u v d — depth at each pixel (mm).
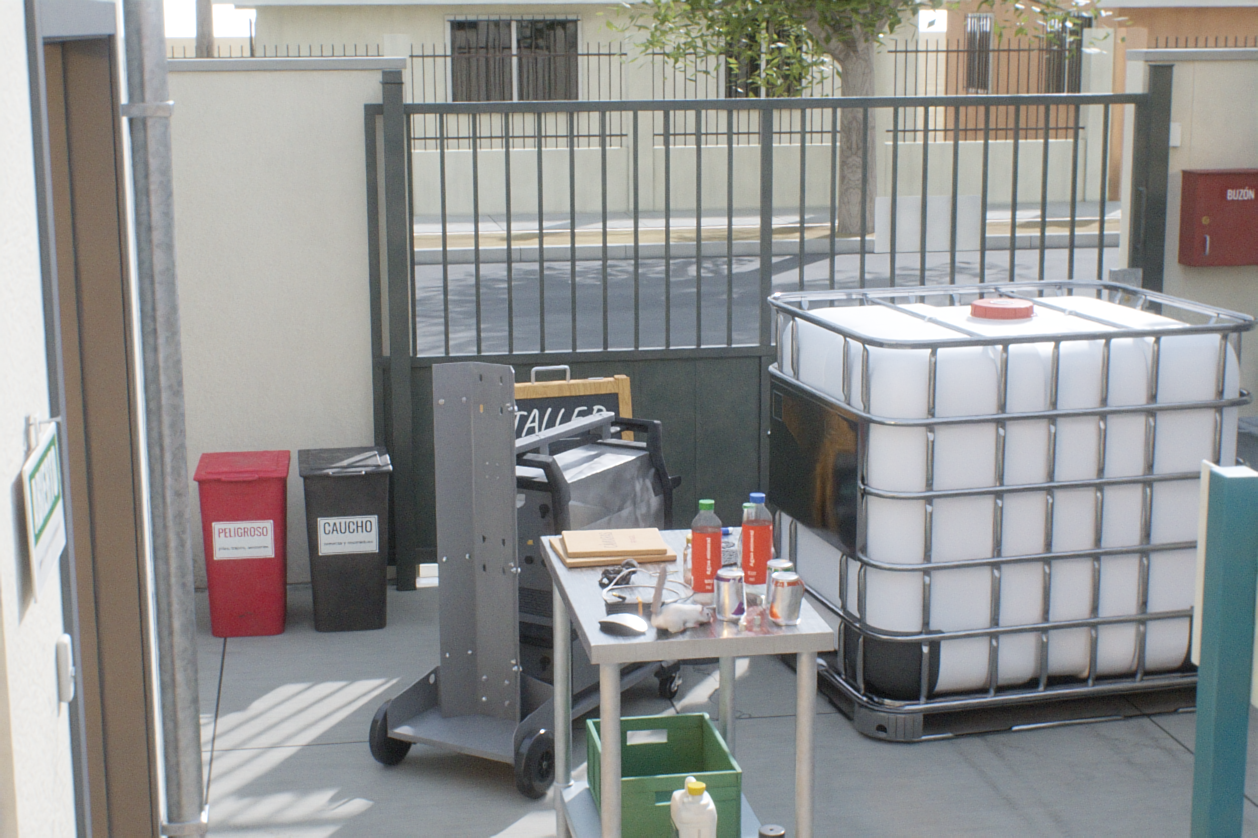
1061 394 5677
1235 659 2501
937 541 5645
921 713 5698
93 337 3420
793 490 6186
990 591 5721
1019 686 5920
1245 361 7837
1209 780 2529
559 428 5746
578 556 4533
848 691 5844
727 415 7489
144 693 3557
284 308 7212
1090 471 5735
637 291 7338
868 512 5700
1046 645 5777
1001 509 5654
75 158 3358
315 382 7281
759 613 4141
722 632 4014
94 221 3383
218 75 7020
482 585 5546
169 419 3601
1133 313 6182
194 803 3751
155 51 3479
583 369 7369
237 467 6700
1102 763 5563
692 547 4212
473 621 5575
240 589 6729
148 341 3572
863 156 7373
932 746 5702
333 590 6779
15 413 2136
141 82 3480
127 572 3507
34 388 2290
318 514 6708
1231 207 7560
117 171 3378
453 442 5458
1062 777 5462
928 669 5691
